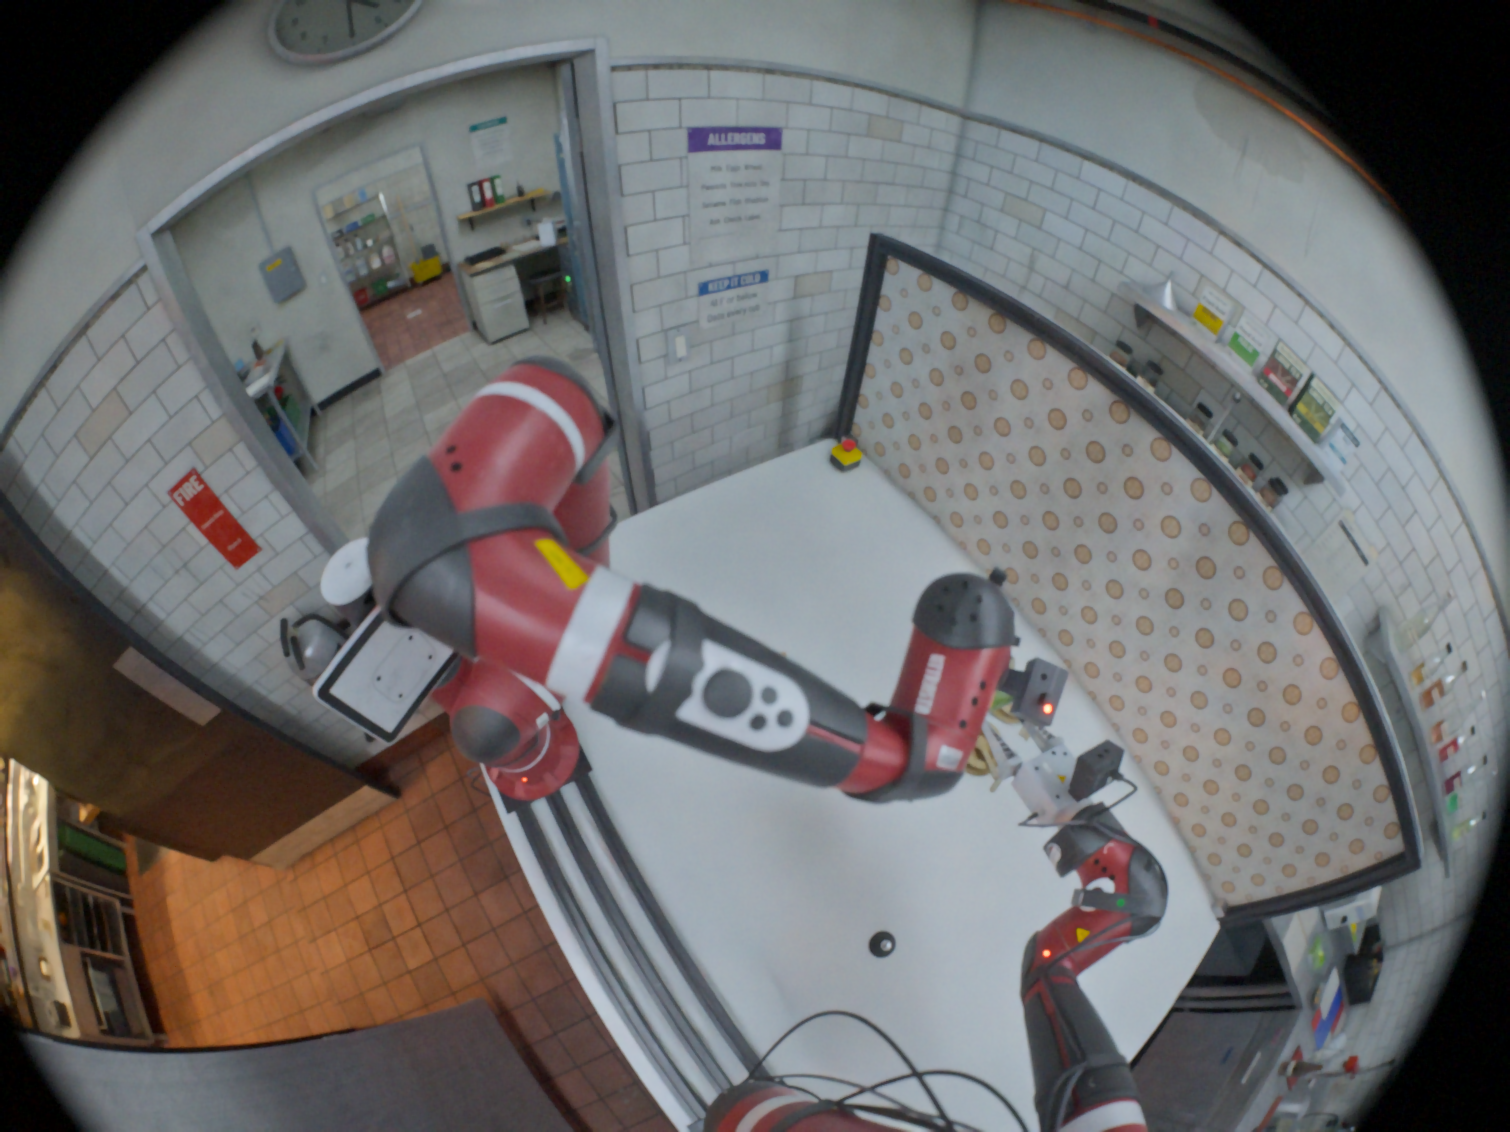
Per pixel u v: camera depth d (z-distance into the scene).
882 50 0.597
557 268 3.794
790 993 0.742
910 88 0.730
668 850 0.881
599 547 0.522
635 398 1.266
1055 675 0.460
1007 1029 0.663
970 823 0.891
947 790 0.363
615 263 0.913
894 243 0.847
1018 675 0.481
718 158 0.793
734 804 0.926
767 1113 0.304
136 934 1.066
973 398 0.969
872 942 0.779
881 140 0.884
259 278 2.030
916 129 0.873
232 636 0.916
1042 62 0.479
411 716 0.551
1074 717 0.998
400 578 0.241
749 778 0.952
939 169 1.035
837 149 0.876
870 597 1.165
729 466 1.745
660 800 0.929
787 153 0.845
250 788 1.109
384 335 4.125
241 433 0.634
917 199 1.124
